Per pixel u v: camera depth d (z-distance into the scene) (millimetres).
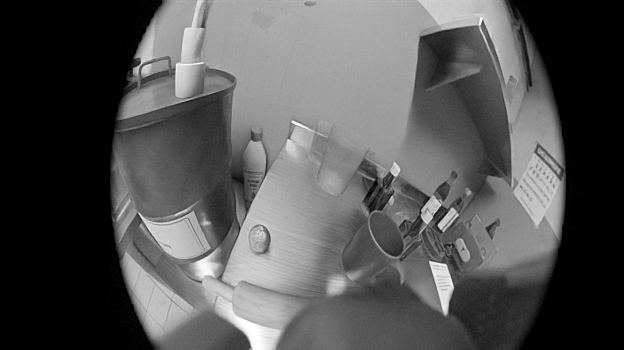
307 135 440
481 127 385
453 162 561
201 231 163
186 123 86
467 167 583
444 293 273
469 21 99
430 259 364
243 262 151
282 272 175
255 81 350
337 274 216
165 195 80
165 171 73
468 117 424
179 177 97
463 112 415
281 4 228
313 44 315
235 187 506
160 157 62
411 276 281
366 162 507
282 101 402
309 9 252
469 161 560
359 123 461
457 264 428
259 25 252
